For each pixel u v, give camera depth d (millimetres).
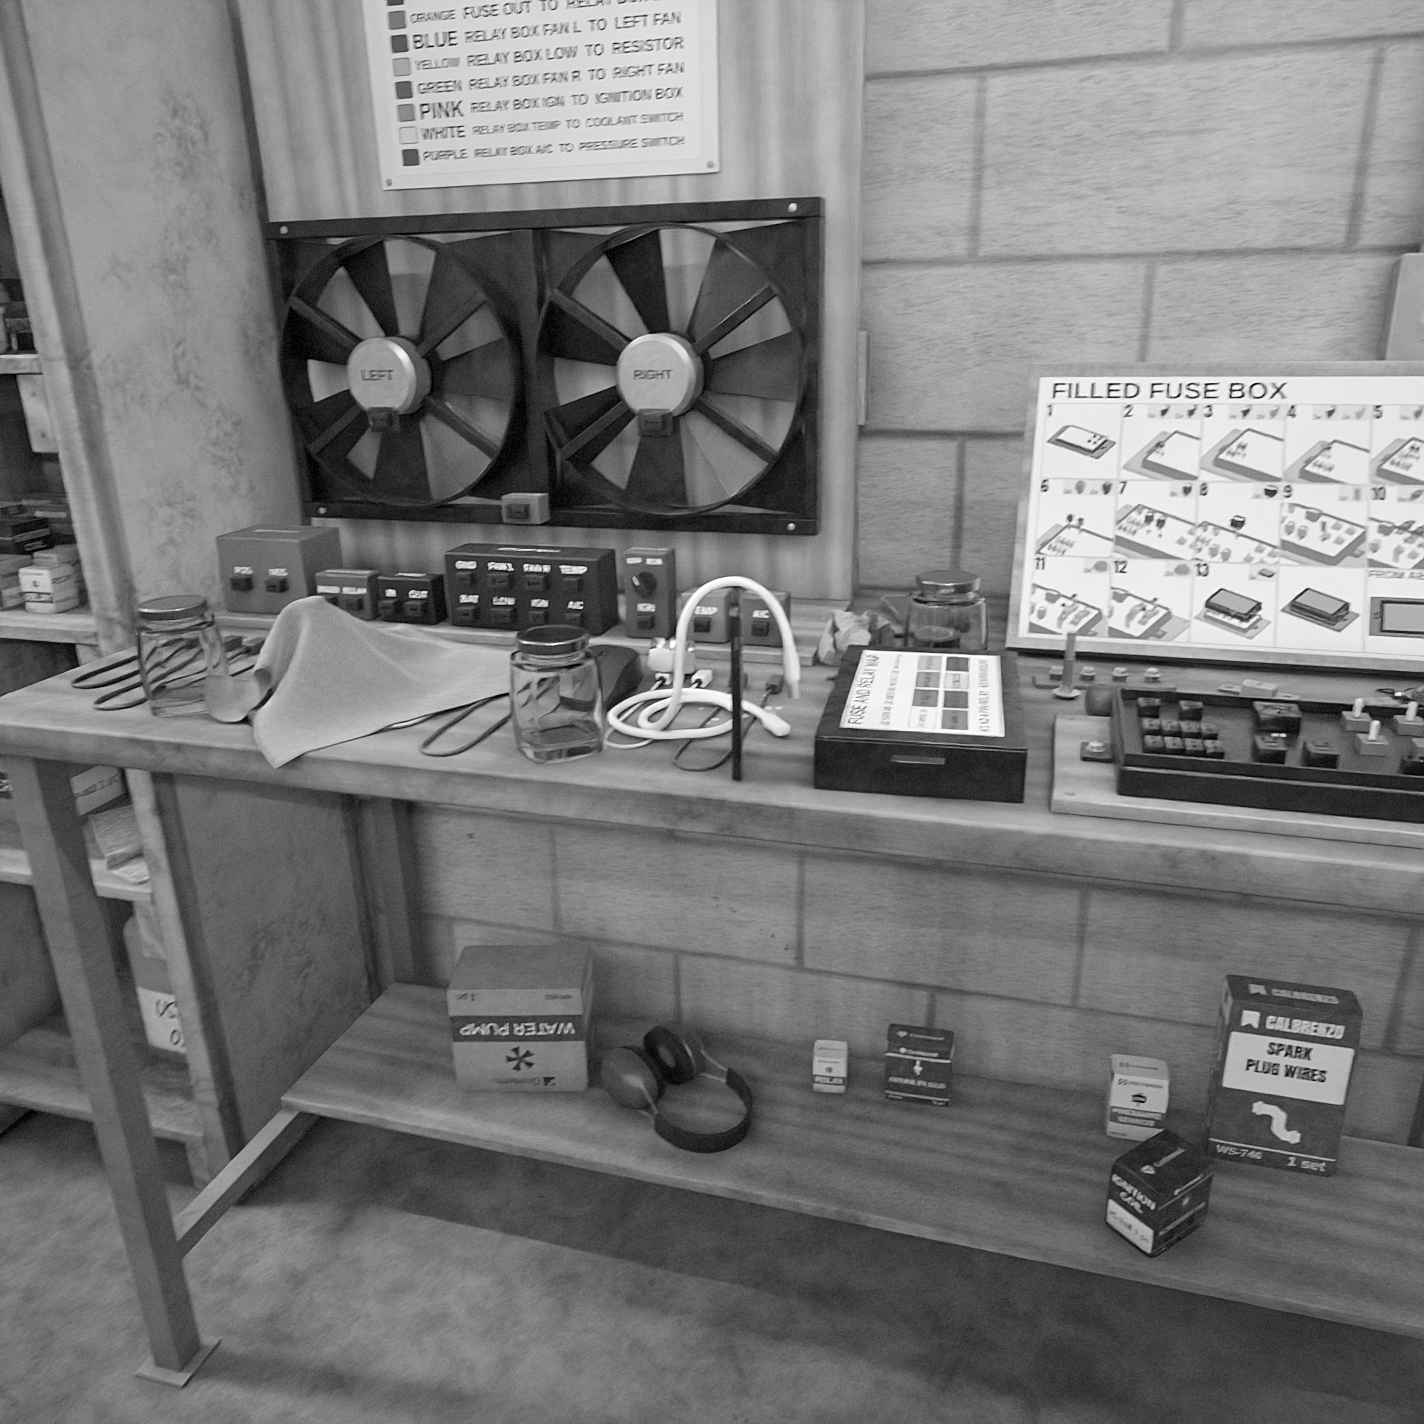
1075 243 1318
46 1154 1783
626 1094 1542
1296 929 1512
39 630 1406
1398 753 844
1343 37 1184
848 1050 1780
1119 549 1201
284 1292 1524
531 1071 1603
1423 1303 1248
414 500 1458
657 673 1144
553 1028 1577
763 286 1302
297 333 1417
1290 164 1233
